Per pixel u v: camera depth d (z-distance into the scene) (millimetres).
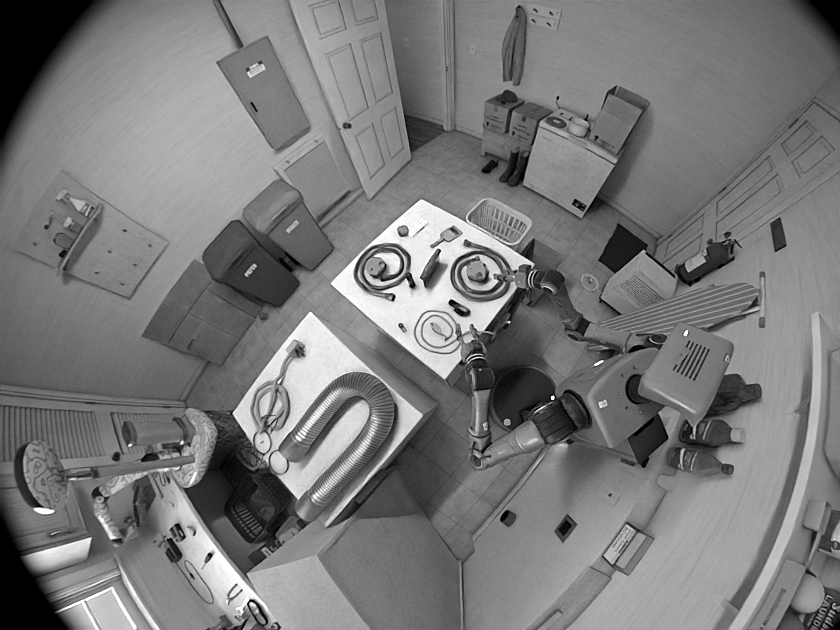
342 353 942
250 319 2009
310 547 600
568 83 1546
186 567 614
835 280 283
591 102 1579
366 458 751
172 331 1395
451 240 1085
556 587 605
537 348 1924
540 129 1736
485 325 961
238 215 1483
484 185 2486
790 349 418
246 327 2005
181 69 505
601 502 800
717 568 277
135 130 516
